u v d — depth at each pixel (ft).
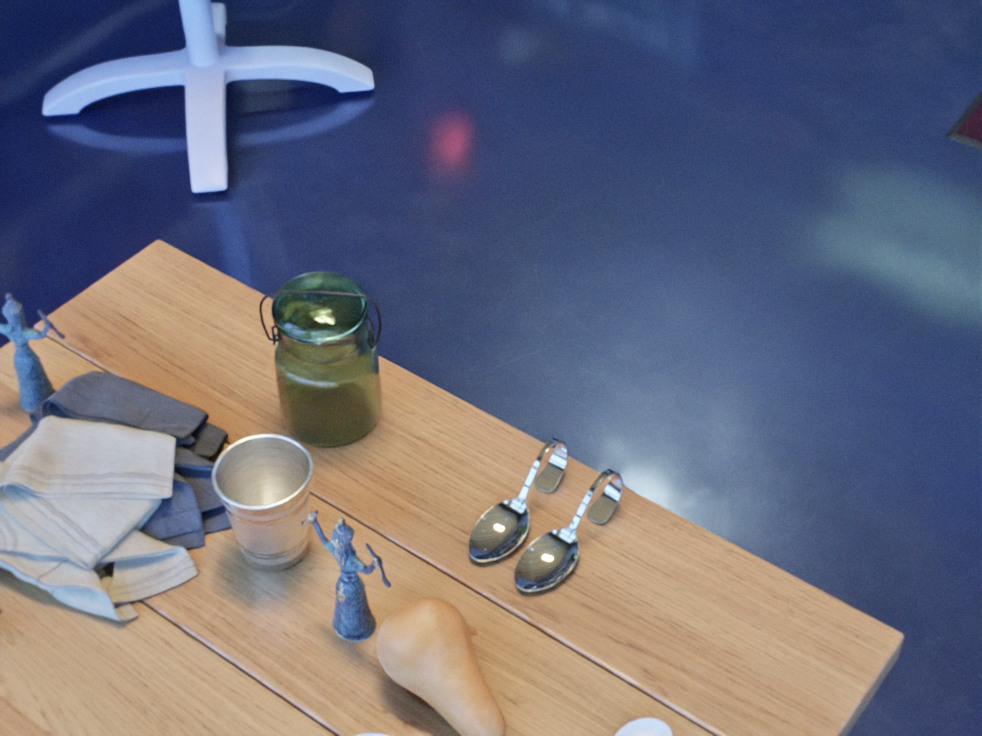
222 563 3.895
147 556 3.867
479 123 9.599
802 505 7.253
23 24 10.512
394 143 9.450
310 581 3.849
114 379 4.236
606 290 8.411
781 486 7.342
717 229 8.794
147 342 4.507
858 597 6.852
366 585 3.838
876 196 9.005
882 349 8.040
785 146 9.383
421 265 8.585
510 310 8.298
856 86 9.857
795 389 7.827
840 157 9.293
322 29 10.435
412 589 3.827
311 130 9.561
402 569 3.874
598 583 3.834
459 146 9.420
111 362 4.446
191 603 3.803
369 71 9.897
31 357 4.205
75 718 3.564
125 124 9.627
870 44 10.223
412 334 8.164
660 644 3.696
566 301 8.347
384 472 4.117
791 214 8.889
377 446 4.188
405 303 8.349
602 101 9.764
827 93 9.802
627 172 9.206
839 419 7.667
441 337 8.144
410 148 9.410
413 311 8.300
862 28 10.371
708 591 3.812
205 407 4.306
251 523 3.708
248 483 3.886
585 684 3.615
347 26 10.461
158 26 10.481
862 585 6.901
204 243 8.749
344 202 9.017
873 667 3.642
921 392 7.802
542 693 3.598
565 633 3.723
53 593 3.803
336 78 9.721
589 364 7.979
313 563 3.891
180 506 3.967
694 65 10.060
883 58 10.095
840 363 7.965
